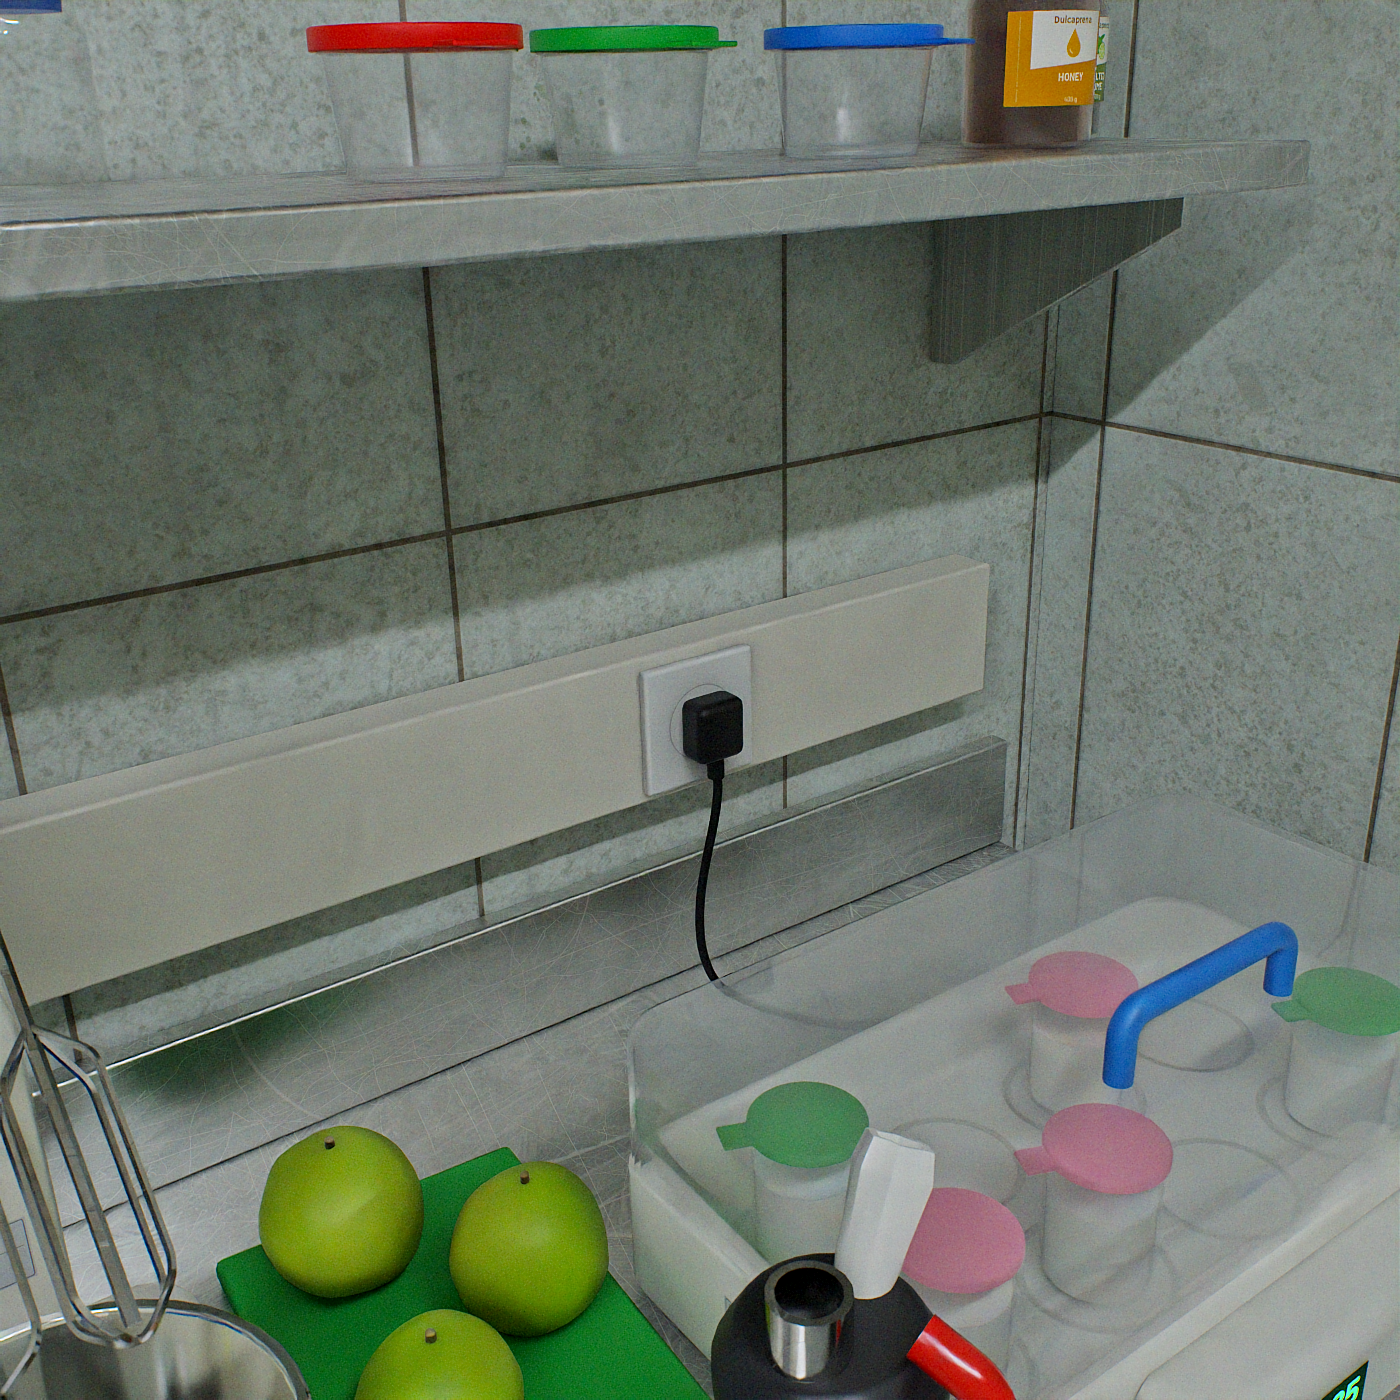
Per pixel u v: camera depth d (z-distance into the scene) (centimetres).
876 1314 47.1
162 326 74.8
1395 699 98.0
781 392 99.2
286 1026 88.2
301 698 85.1
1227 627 107.2
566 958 99.5
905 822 115.8
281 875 83.1
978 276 100.3
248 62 73.6
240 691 82.8
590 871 101.4
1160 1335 64.6
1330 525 98.8
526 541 90.9
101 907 77.5
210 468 78.3
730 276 94.1
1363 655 99.1
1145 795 117.0
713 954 107.6
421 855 88.2
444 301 83.3
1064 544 117.5
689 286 92.6
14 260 48.4
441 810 88.1
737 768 101.2
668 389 93.8
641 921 102.5
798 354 99.2
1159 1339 64.5
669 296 91.9
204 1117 86.7
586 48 69.3
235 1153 88.7
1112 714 117.7
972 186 71.7
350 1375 72.1
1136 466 110.2
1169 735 113.7
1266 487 102.0
